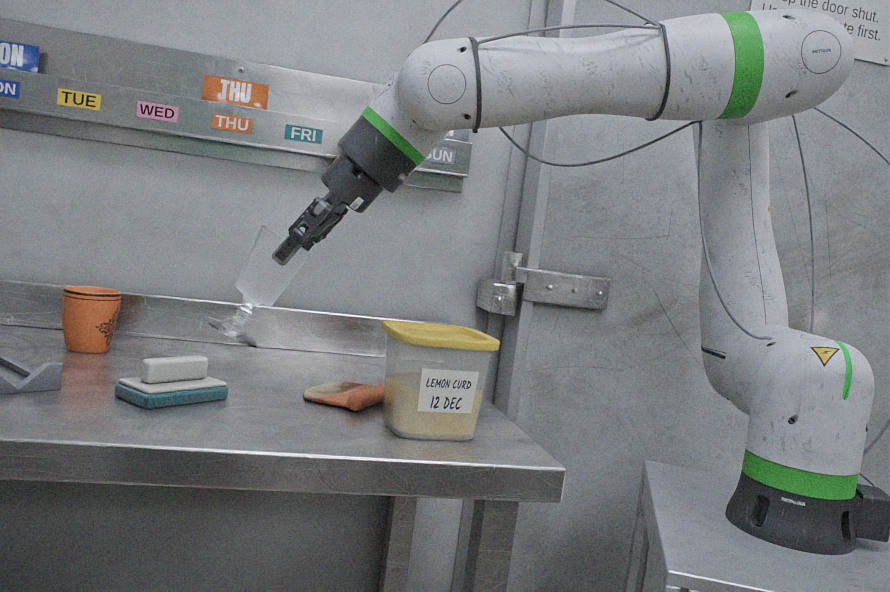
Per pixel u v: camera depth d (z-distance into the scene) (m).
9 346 1.057
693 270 1.380
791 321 1.439
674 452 1.415
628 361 1.372
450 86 0.865
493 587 0.865
